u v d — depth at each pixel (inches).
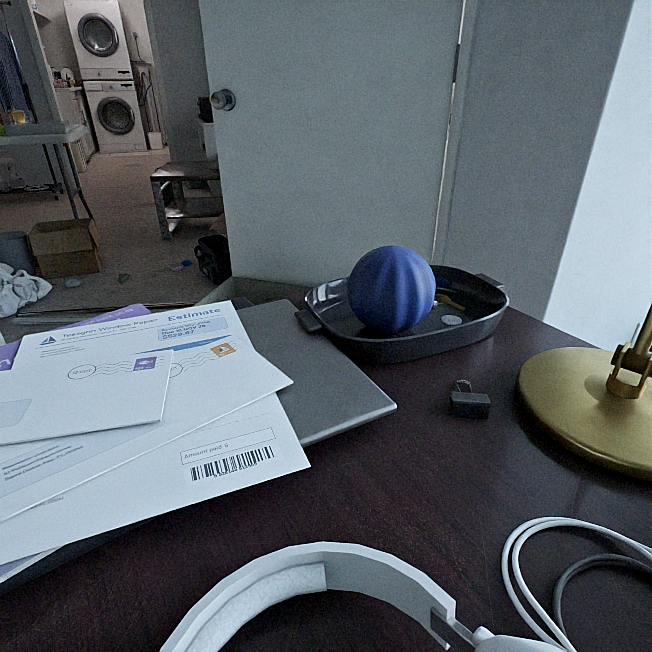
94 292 93.36
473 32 45.03
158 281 98.33
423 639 9.22
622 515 11.82
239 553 10.90
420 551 10.93
